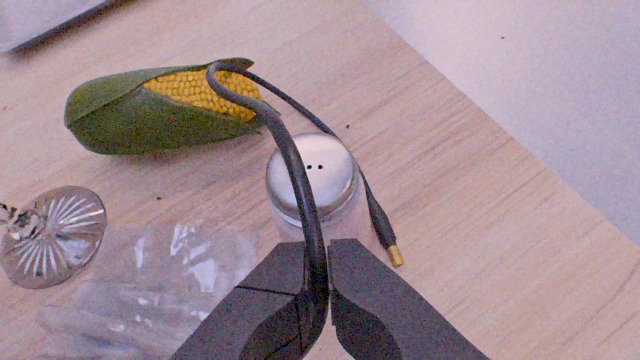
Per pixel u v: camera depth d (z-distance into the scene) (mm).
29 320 238
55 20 335
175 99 237
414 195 251
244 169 272
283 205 140
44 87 327
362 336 90
